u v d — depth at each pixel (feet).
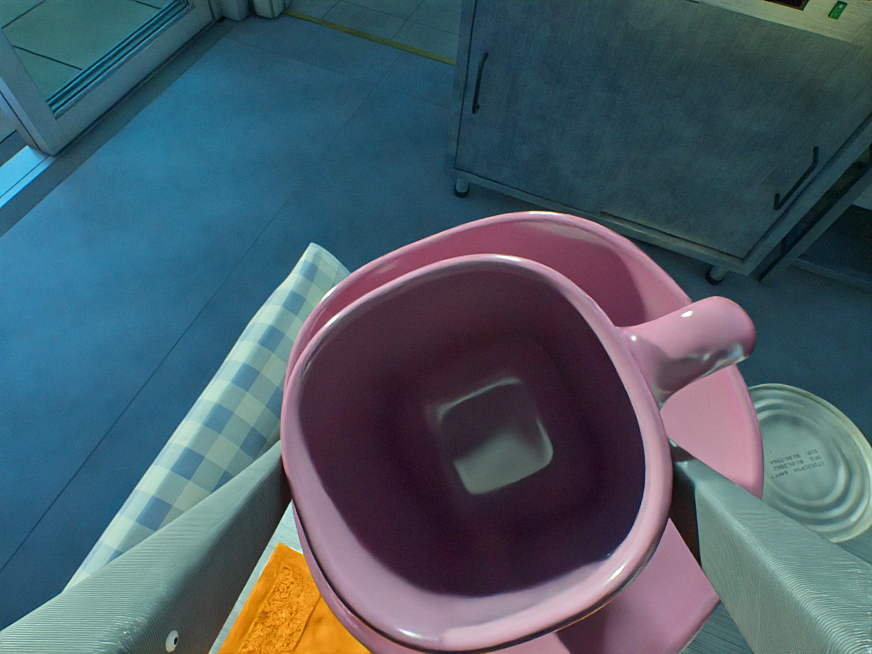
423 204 5.565
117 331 4.597
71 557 3.690
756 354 4.879
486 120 4.685
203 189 5.483
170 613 0.244
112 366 4.430
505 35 4.034
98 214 5.234
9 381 4.309
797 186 3.948
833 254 5.564
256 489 0.348
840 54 3.380
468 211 5.554
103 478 3.971
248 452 1.222
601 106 4.182
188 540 0.285
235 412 1.195
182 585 0.256
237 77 6.427
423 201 5.586
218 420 1.170
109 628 0.222
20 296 4.713
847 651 0.201
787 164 4.050
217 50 6.671
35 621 0.227
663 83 3.935
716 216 4.636
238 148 5.816
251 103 6.203
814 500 0.817
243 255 5.090
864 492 0.827
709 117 4.000
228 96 6.241
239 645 0.942
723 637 1.006
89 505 3.869
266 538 0.360
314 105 6.253
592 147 4.494
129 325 4.634
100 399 4.279
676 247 4.962
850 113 3.618
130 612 0.231
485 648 0.335
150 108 6.055
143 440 4.133
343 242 5.244
